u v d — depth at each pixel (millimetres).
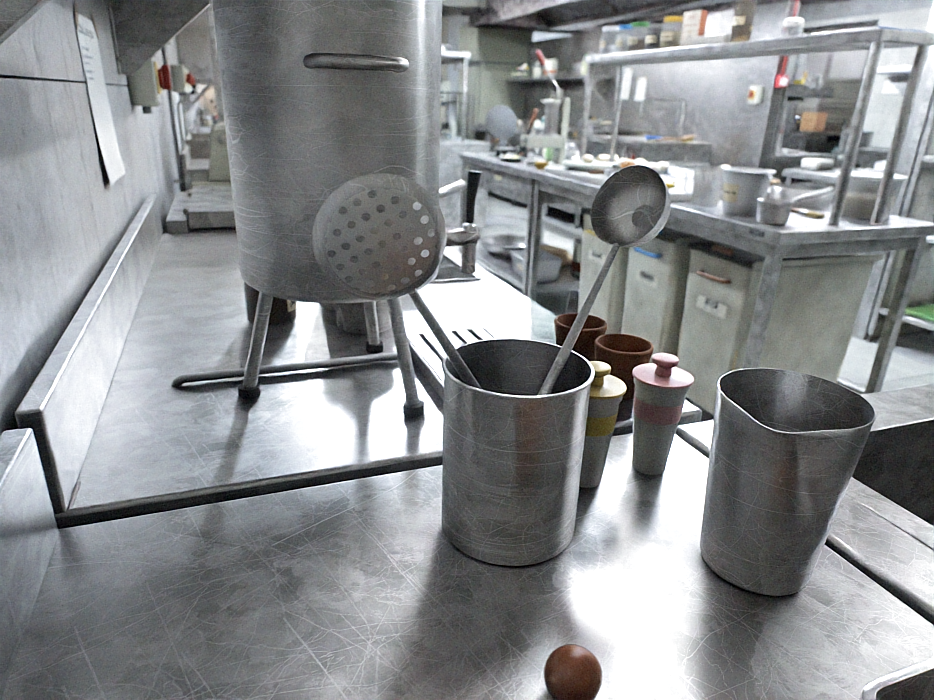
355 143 605
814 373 2431
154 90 1530
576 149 4120
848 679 415
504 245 4668
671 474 639
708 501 498
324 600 466
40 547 476
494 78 8641
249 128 614
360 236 639
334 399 774
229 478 608
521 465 470
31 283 624
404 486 605
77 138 901
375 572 495
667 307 2587
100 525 537
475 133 8746
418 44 614
